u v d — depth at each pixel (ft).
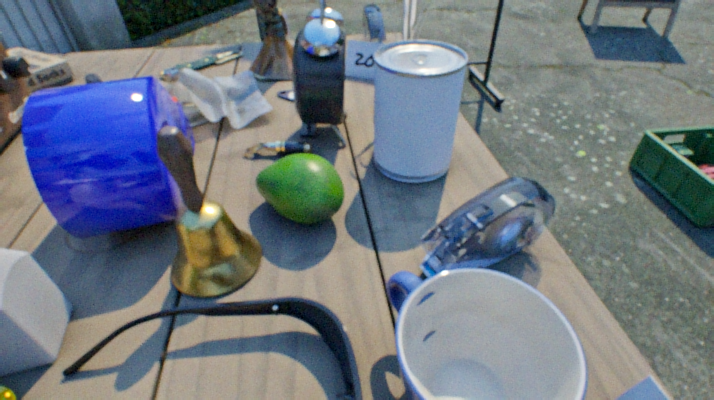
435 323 0.756
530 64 8.414
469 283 0.721
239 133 1.501
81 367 0.776
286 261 1.000
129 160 0.874
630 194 4.994
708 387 3.121
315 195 0.970
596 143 5.940
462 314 0.764
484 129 6.304
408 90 1.042
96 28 8.740
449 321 0.766
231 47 2.255
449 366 0.757
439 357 0.760
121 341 0.831
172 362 0.795
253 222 1.114
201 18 11.453
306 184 0.970
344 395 0.678
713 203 4.267
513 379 0.716
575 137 6.081
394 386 0.752
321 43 1.152
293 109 1.650
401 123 1.113
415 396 0.555
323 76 1.214
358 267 0.982
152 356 0.804
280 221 1.116
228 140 1.462
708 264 4.094
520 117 6.598
